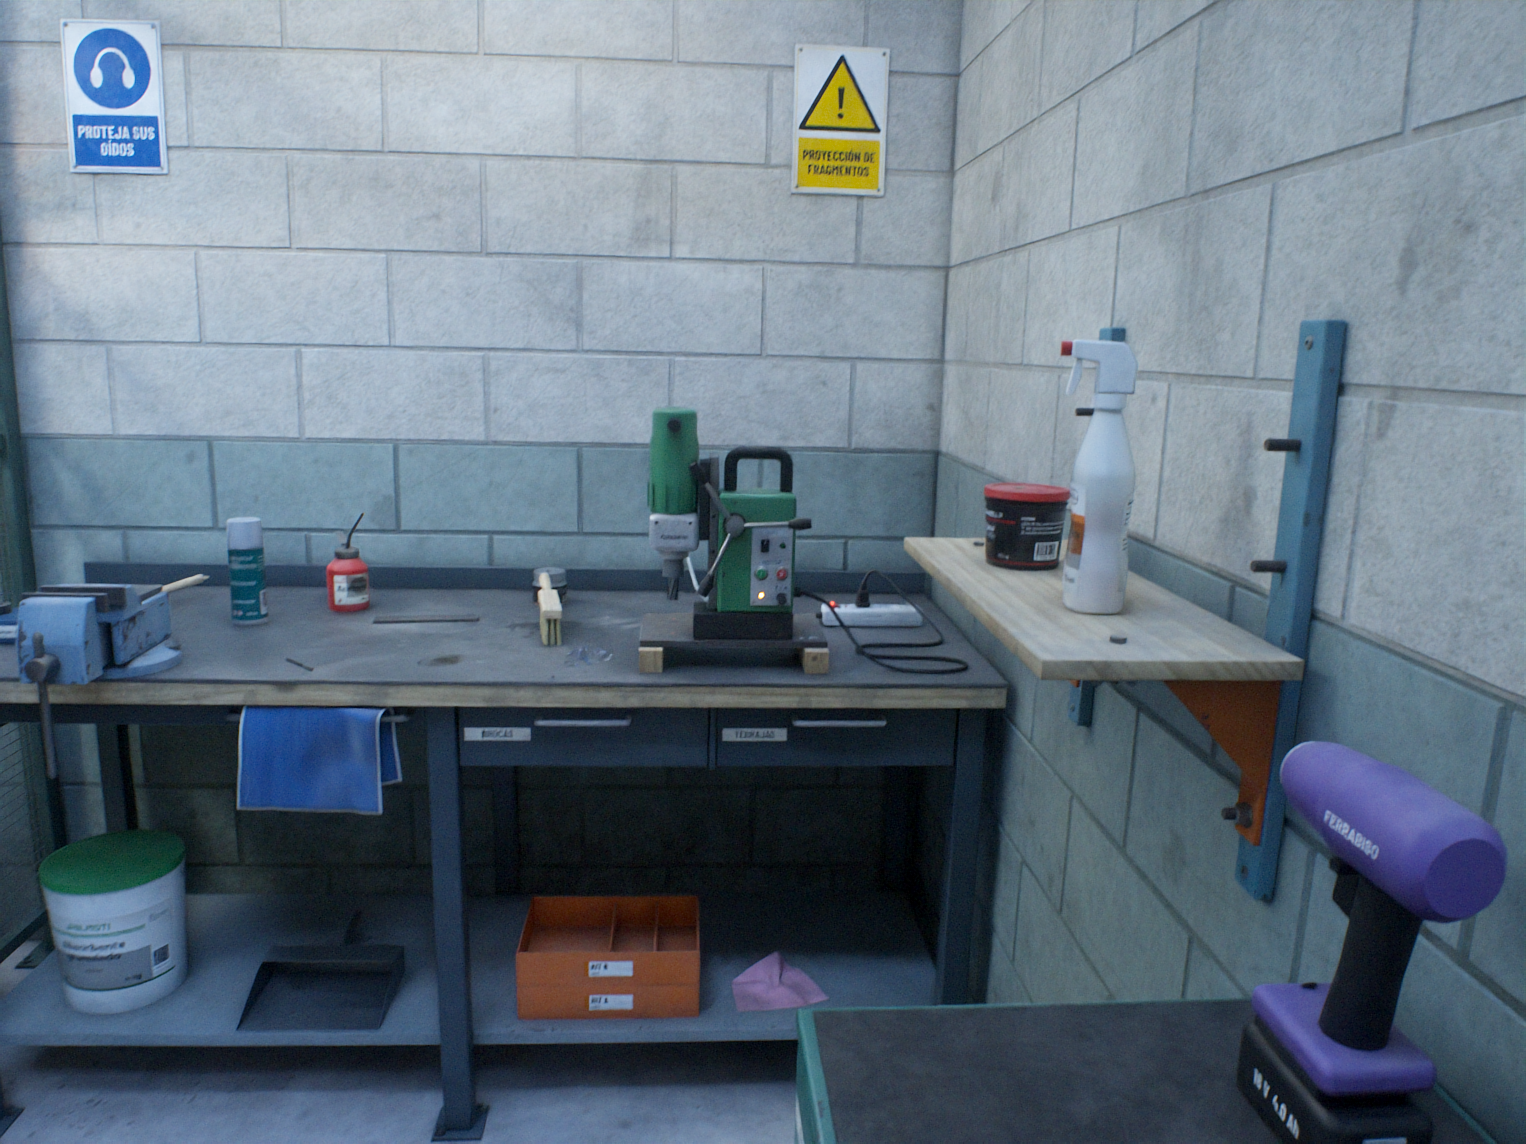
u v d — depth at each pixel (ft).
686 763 6.245
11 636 6.290
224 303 7.648
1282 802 3.368
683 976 6.813
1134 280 4.601
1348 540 3.078
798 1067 2.759
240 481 7.902
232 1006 6.818
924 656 6.545
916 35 7.620
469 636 6.785
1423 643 2.751
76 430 7.746
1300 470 3.204
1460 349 2.622
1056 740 5.519
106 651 5.639
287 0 7.286
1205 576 3.943
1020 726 6.118
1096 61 5.042
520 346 7.854
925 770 8.524
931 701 6.119
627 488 8.113
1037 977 5.750
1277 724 3.318
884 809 8.606
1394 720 2.862
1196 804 3.986
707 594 5.991
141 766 8.271
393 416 7.888
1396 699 2.855
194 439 7.828
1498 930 2.467
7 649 6.210
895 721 6.284
